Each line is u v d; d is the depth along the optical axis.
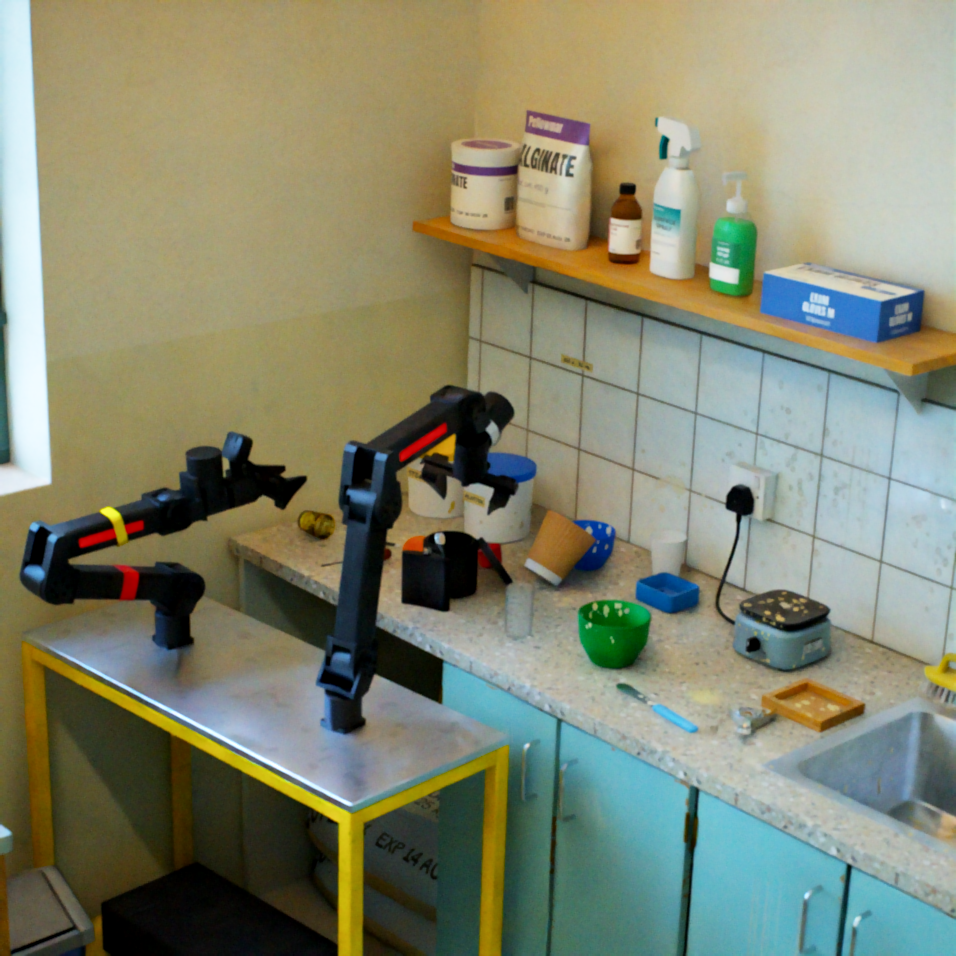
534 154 3.735
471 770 3.237
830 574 3.587
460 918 3.602
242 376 3.812
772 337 3.586
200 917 3.699
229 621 3.662
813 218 3.460
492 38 3.944
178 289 3.656
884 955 2.871
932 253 3.296
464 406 3.313
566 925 3.385
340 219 3.865
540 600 3.659
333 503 4.060
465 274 4.128
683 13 3.573
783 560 3.662
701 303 3.403
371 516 3.178
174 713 3.306
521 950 3.491
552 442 4.048
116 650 3.523
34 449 3.604
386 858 3.941
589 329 3.900
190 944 3.614
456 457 3.417
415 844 3.930
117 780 3.883
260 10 3.604
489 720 3.417
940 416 3.337
